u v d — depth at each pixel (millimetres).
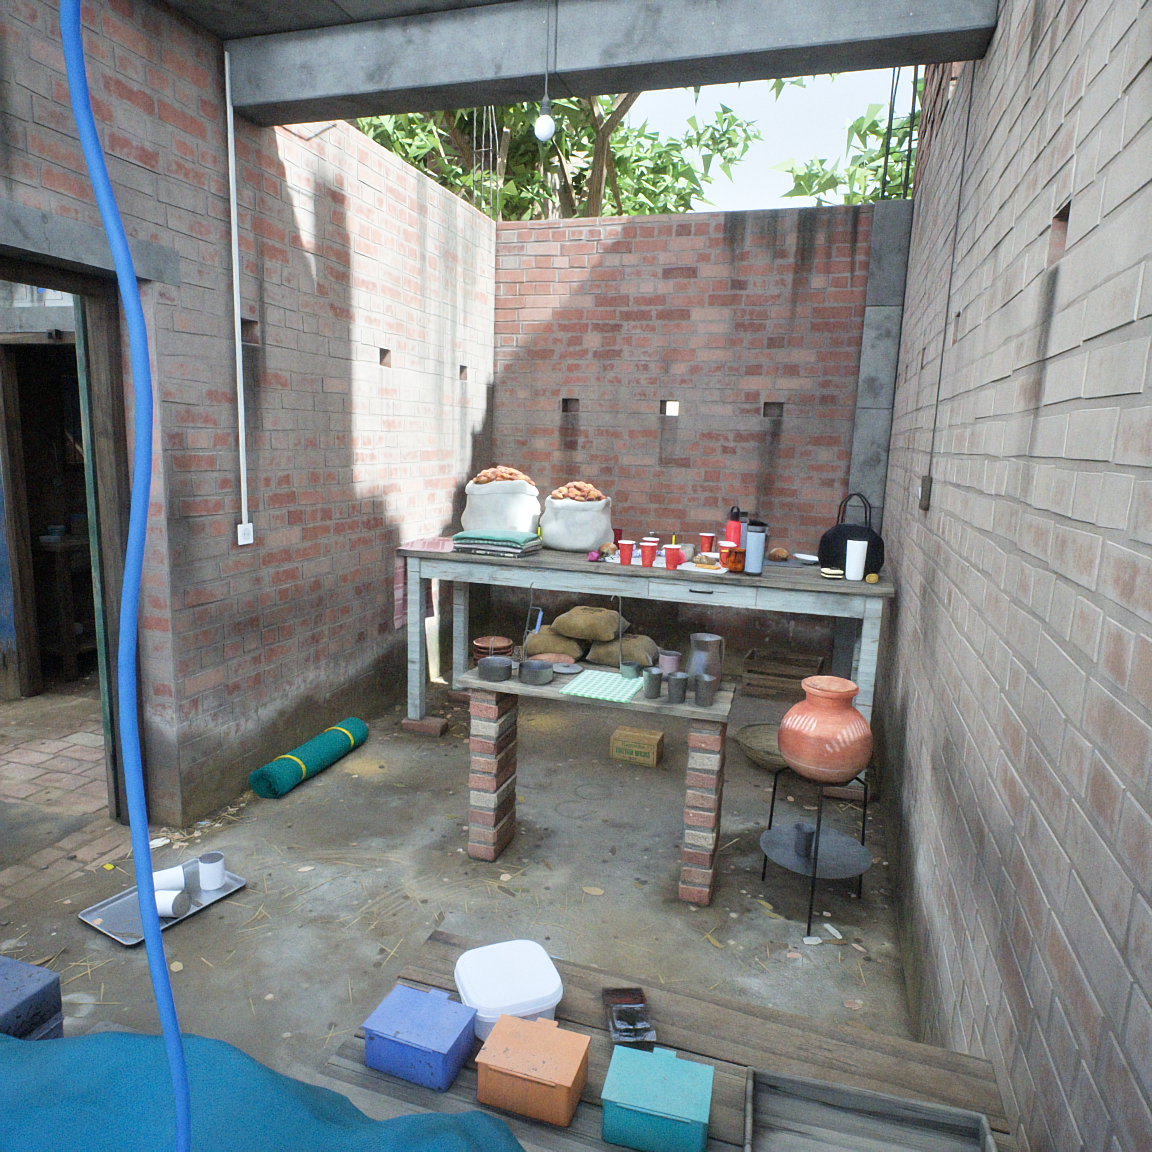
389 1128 651
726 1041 1194
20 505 4532
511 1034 1105
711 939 2630
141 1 2730
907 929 2506
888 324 4909
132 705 152
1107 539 1074
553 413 5710
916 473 3421
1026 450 1547
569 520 4217
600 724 4566
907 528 3559
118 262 137
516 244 5600
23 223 2399
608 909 2782
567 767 3959
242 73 3079
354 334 4091
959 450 2332
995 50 2330
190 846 3103
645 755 3991
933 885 2134
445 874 2967
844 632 5272
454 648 4817
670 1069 1053
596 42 2674
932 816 2245
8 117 2330
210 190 3094
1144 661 916
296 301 3639
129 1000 2269
